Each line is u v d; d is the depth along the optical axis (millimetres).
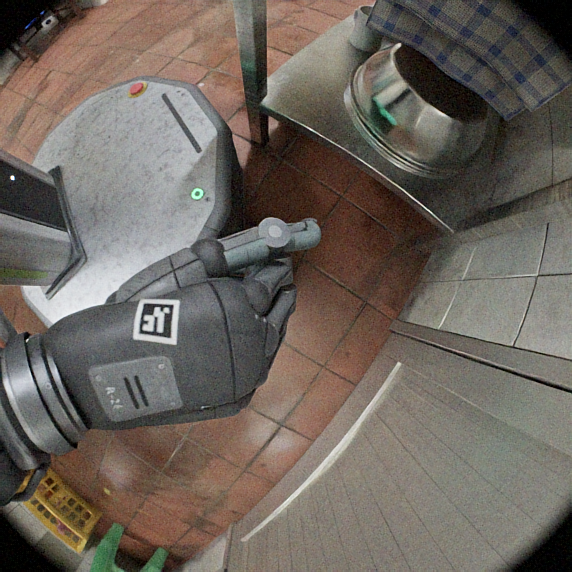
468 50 108
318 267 651
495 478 168
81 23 621
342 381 648
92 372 87
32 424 58
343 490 395
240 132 649
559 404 141
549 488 91
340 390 647
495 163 504
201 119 385
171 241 379
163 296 110
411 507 242
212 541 608
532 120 356
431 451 295
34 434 59
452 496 203
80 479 591
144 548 591
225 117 648
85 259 365
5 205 198
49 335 85
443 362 390
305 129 462
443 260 578
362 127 442
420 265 662
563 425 121
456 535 148
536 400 177
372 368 619
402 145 410
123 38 635
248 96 437
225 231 433
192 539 608
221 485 624
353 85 418
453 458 249
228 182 392
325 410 644
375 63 351
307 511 428
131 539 590
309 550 314
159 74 641
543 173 299
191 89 386
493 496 151
